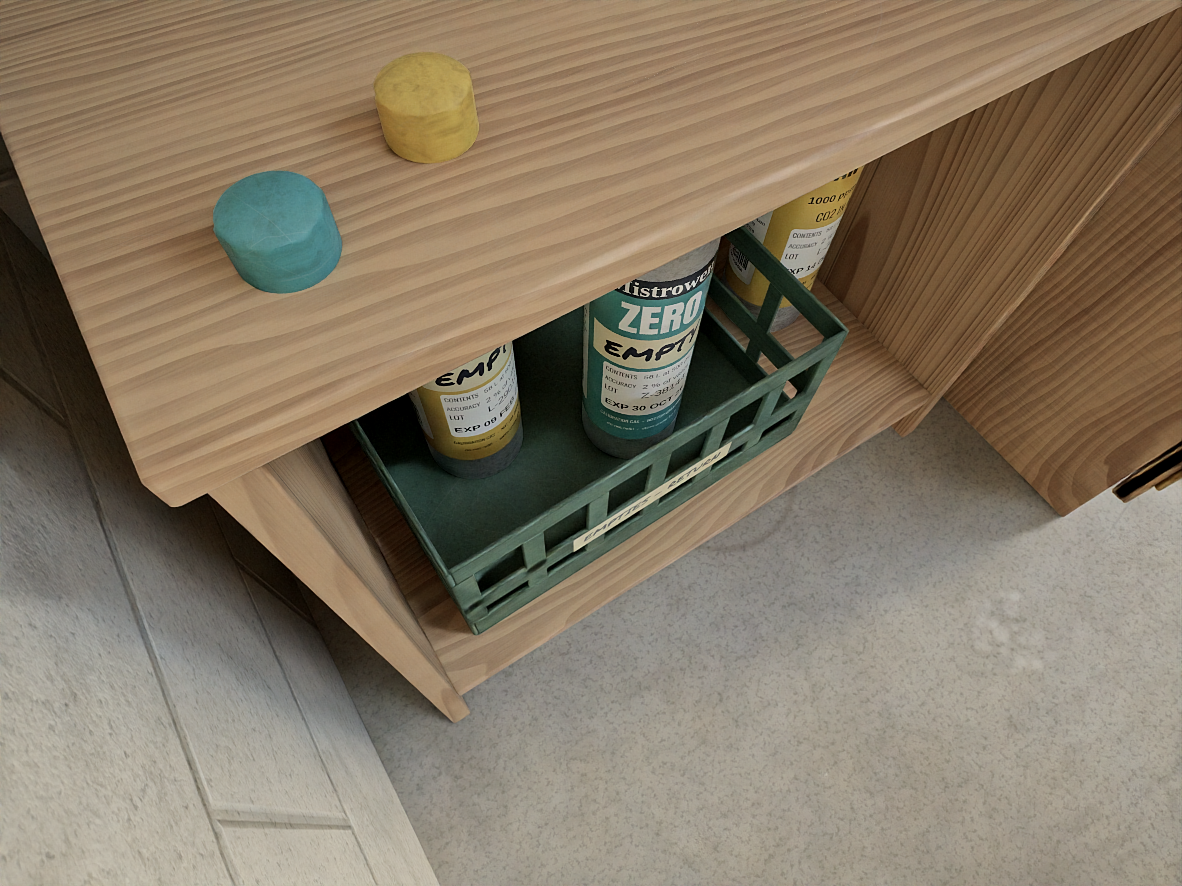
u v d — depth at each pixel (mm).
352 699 699
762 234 672
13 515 267
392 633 409
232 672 407
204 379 202
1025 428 779
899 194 673
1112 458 706
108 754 243
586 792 665
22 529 268
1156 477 678
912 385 765
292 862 344
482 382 559
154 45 266
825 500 800
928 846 650
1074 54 292
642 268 238
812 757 682
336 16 275
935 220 652
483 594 565
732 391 751
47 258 498
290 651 564
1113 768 682
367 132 247
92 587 297
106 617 295
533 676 711
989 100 282
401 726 688
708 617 740
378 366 206
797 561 768
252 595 544
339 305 214
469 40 270
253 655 464
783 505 797
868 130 253
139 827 237
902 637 734
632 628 733
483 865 638
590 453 716
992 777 676
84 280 217
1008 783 674
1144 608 751
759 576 760
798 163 245
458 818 654
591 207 234
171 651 340
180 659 345
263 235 201
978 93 273
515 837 648
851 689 710
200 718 331
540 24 275
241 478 228
